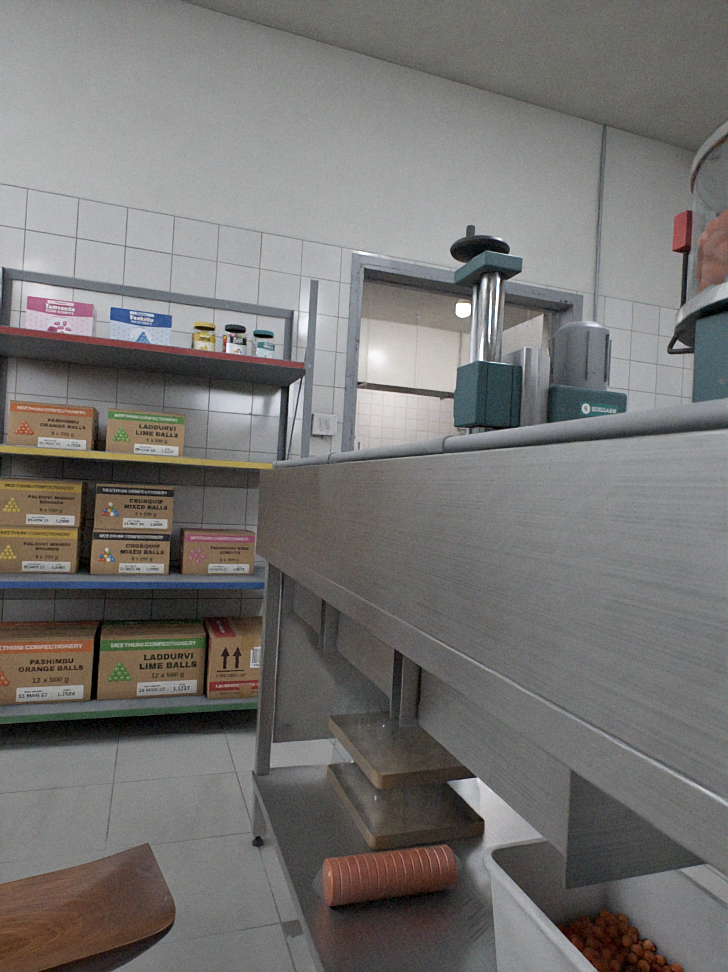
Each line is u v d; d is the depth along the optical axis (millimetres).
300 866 1349
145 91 2855
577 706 456
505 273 1029
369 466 916
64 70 2747
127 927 946
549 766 637
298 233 3090
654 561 394
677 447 382
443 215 3344
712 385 571
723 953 927
